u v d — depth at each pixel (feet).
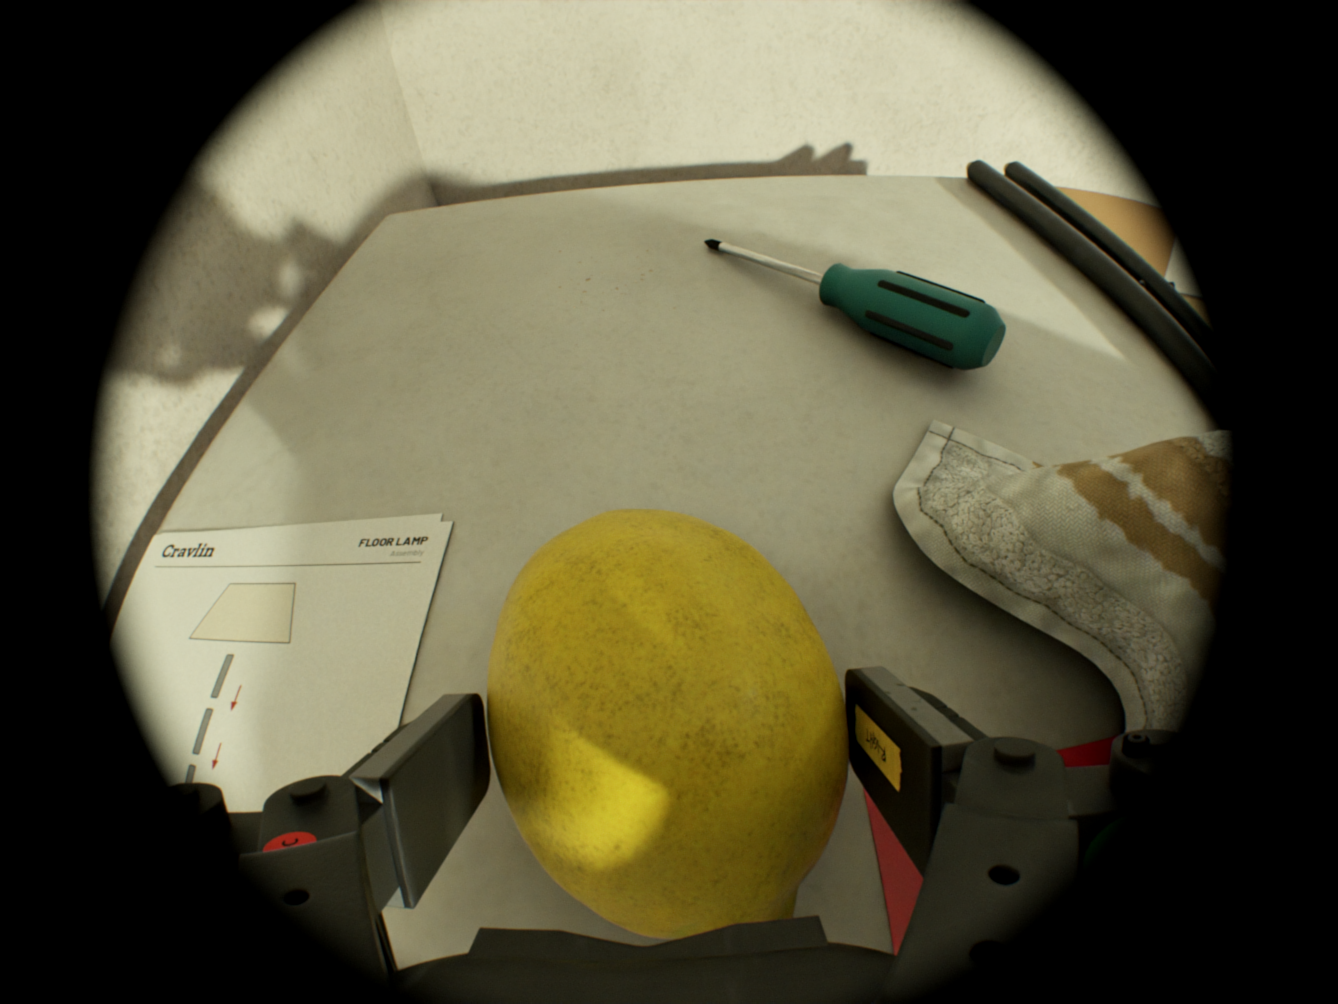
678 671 0.260
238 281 0.948
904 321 0.736
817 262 1.007
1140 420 0.678
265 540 0.623
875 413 0.713
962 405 0.715
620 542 0.326
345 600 0.560
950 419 0.697
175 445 0.796
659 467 0.670
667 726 0.249
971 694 0.458
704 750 0.244
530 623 0.304
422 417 0.765
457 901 0.374
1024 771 0.177
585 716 0.258
